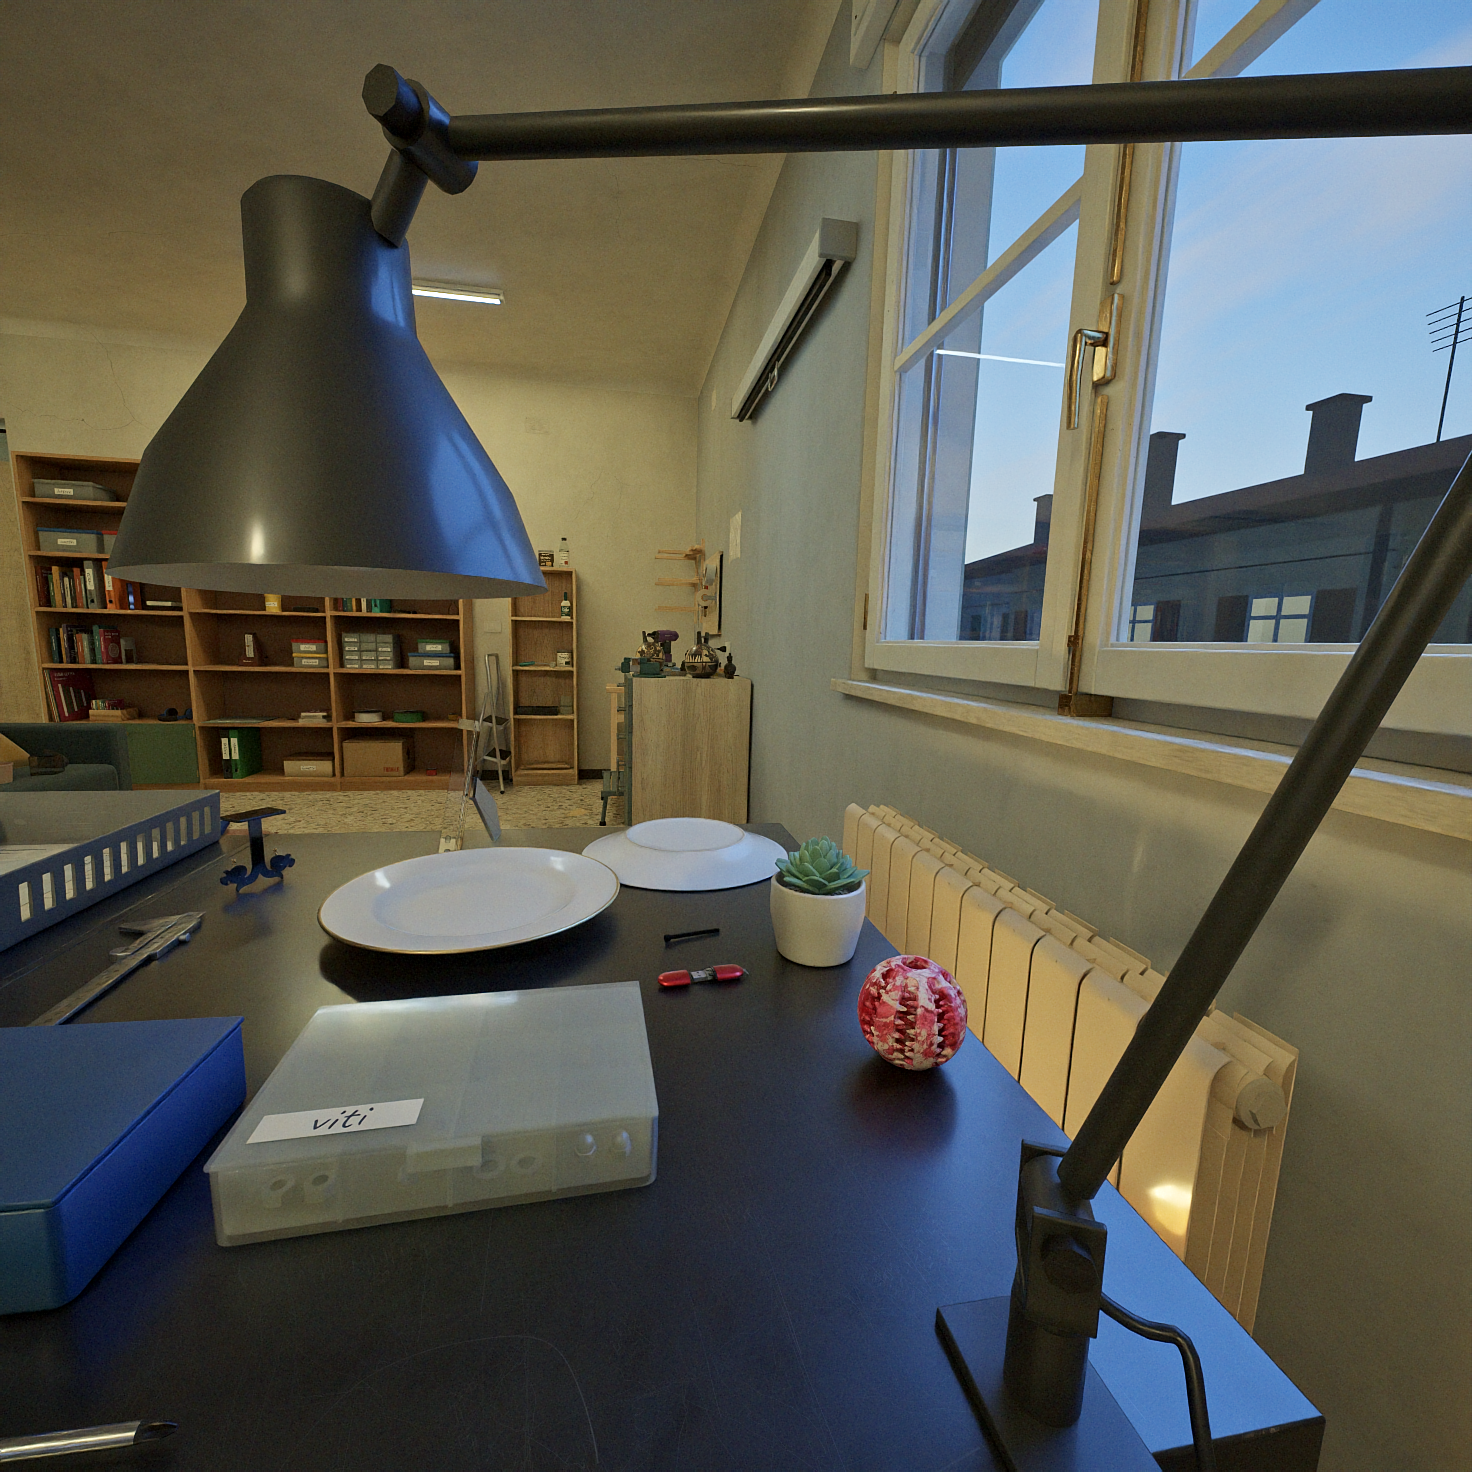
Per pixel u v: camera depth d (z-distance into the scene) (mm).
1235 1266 600
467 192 2699
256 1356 251
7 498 4215
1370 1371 541
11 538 4250
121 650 4077
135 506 225
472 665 4652
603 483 4691
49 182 2708
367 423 234
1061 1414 229
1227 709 701
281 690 4508
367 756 4398
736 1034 465
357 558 221
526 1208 319
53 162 2590
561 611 4592
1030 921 854
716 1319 269
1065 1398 228
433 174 254
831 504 1865
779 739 2441
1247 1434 235
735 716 2881
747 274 3013
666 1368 251
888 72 1532
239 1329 260
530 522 4645
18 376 4015
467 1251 296
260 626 4428
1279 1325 615
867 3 1475
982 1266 296
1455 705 510
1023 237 1054
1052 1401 229
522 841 889
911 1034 406
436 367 4392
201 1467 217
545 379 4522
